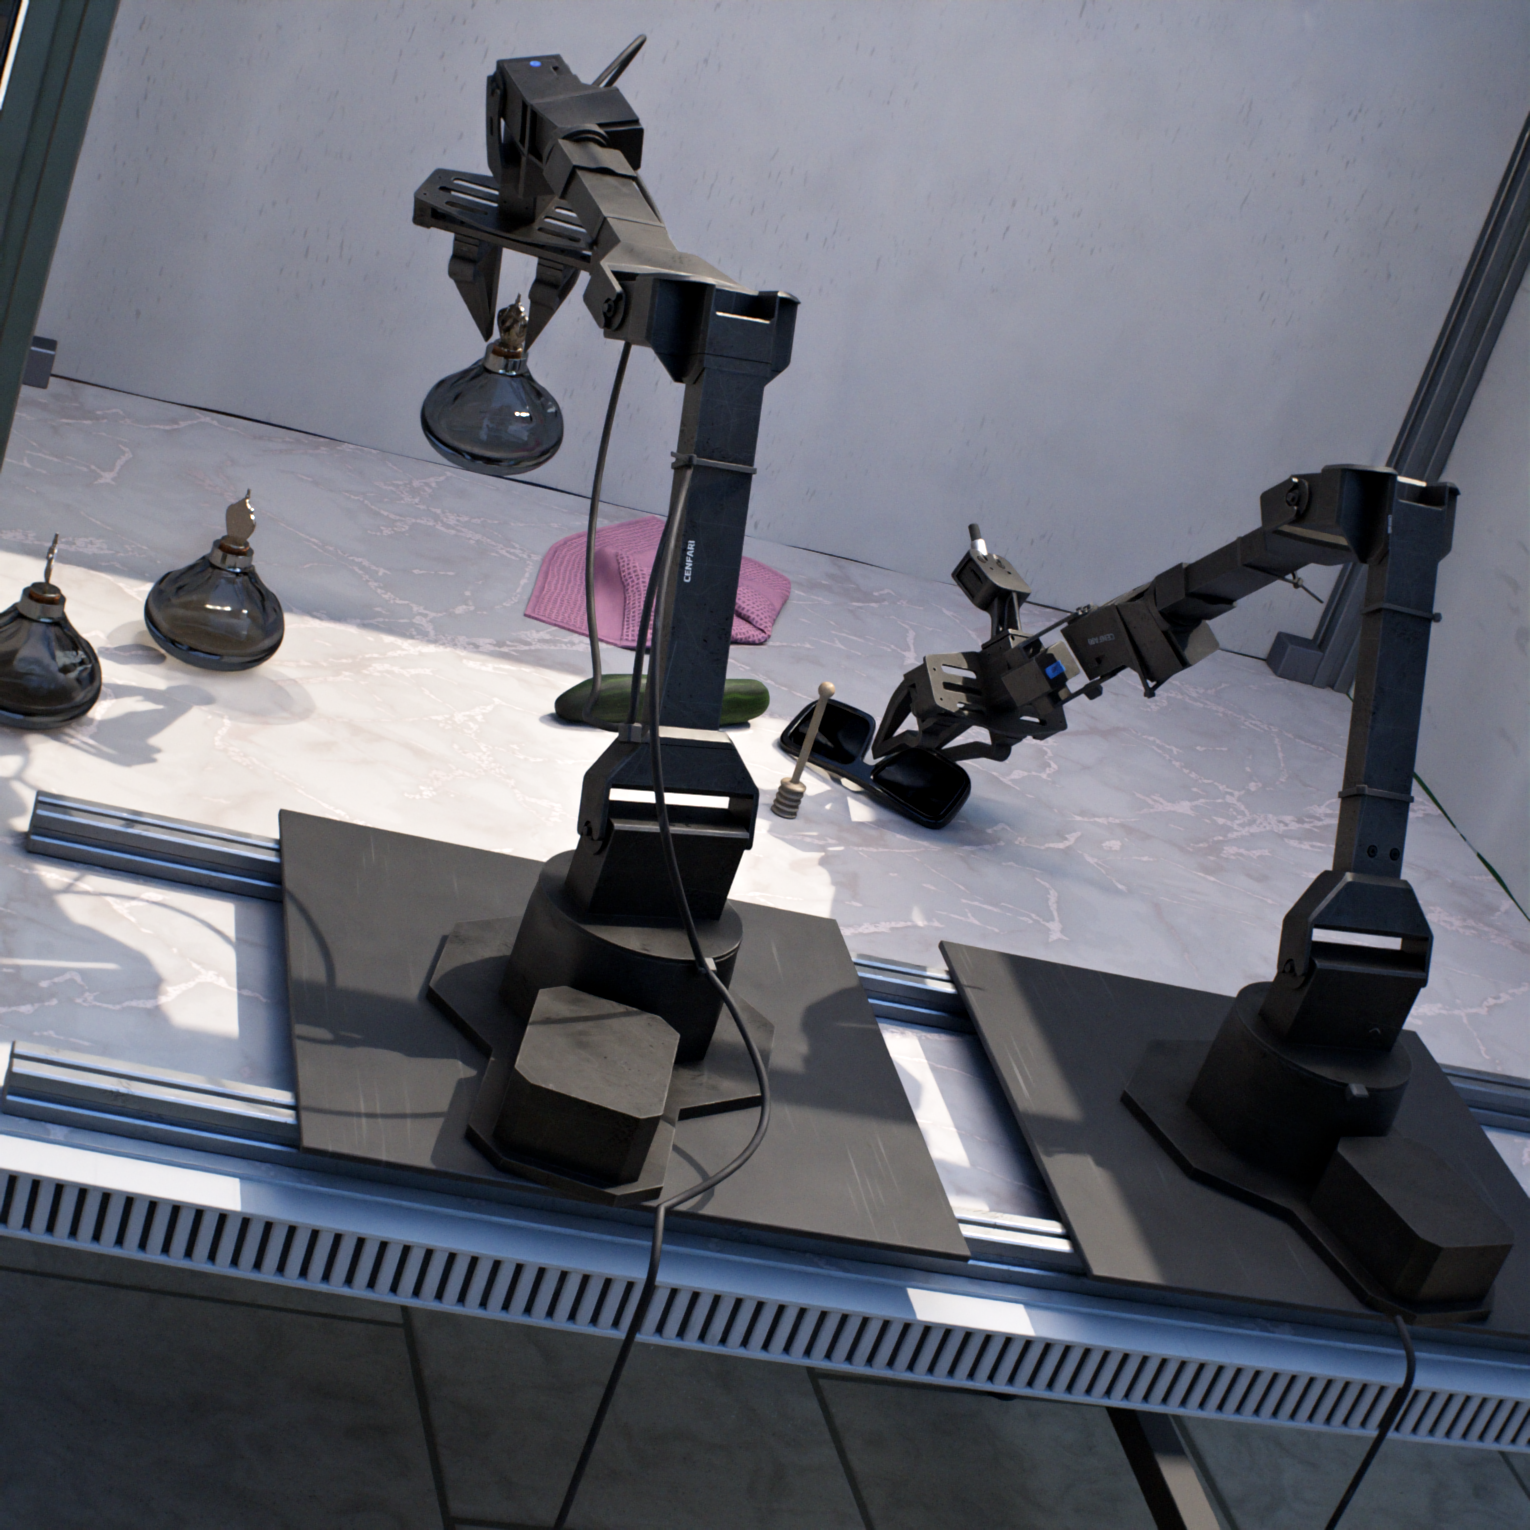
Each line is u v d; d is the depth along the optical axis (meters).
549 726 2.124
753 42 2.444
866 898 2.030
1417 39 2.545
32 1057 1.458
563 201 1.943
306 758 1.946
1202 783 2.453
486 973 1.663
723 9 2.428
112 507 2.238
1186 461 2.708
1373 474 1.761
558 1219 1.537
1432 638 2.674
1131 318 2.631
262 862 1.736
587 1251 1.523
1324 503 1.768
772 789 2.150
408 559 2.337
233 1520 2.556
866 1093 1.697
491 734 2.078
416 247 2.474
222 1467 2.619
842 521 2.674
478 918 1.740
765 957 1.816
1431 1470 3.269
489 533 2.450
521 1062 1.496
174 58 2.359
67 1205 1.434
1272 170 2.585
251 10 2.349
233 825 1.824
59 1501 2.496
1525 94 2.591
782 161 2.499
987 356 2.617
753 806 1.639
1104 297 2.614
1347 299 2.656
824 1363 1.568
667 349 1.597
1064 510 2.712
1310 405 2.701
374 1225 1.480
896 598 2.633
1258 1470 3.165
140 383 2.486
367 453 2.537
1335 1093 1.726
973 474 2.671
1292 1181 1.744
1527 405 2.586
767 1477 2.880
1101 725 2.502
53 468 2.272
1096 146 2.541
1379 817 1.753
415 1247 1.483
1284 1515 3.097
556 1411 2.870
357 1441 2.723
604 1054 1.532
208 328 2.477
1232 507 2.735
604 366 2.563
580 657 2.264
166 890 1.720
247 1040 1.598
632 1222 1.552
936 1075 1.823
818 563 2.652
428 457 2.567
